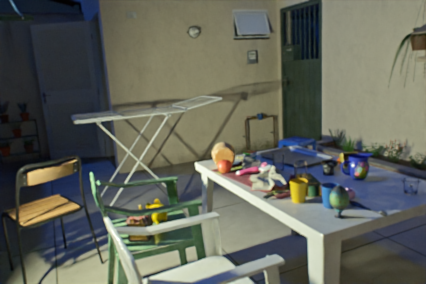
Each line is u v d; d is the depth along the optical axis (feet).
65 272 8.040
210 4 16.098
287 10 16.822
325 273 4.398
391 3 11.866
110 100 15.085
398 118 12.234
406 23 11.484
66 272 8.037
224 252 8.481
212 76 16.700
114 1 14.406
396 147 12.466
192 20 15.872
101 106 18.412
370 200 5.095
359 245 8.428
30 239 9.790
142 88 15.436
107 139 18.767
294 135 17.808
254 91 17.763
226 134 17.498
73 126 18.647
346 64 13.993
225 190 12.697
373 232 9.010
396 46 11.920
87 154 18.852
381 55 12.495
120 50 14.806
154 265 8.102
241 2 16.707
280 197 5.392
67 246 9.257
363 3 12.873
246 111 17.757
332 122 15.137
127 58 14.975
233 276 3.775
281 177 5.869
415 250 8.068
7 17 8.044
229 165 6.715
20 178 6.805
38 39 17.807
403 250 8.098
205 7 16.024
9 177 16.114
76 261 8.485
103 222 10.612
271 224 9.801
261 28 17.141
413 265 7.500
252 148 18.249
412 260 7.684
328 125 15.382
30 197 13.237
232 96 17.301
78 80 18.079
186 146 16.723
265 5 17.251
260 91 17.906
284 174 6.326
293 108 17.577
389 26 12.053
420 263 7.557
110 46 14.619
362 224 4.425
